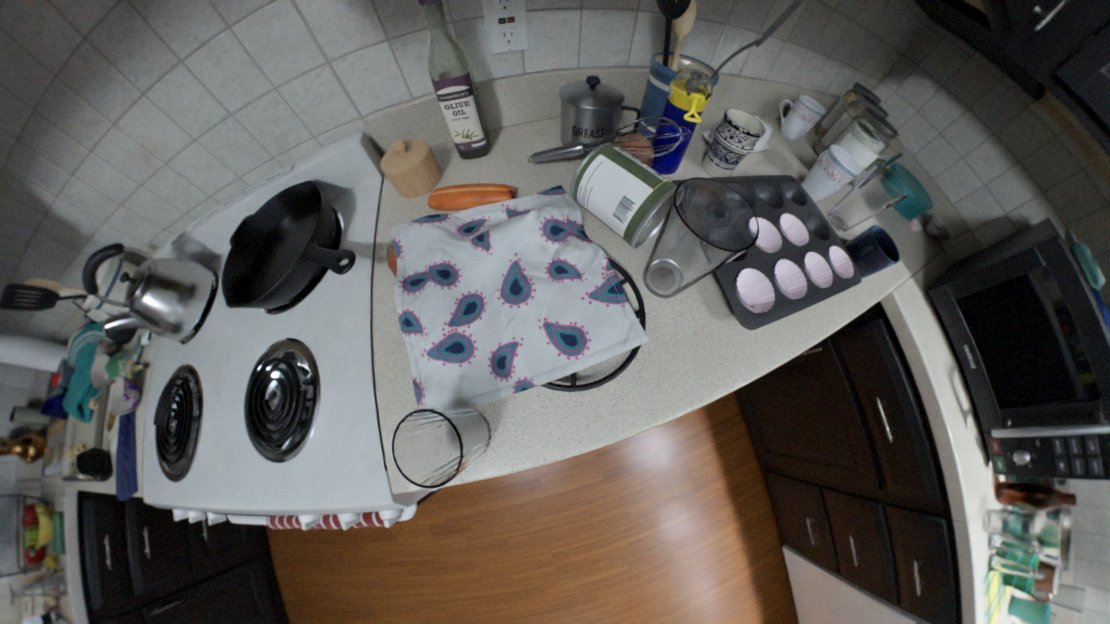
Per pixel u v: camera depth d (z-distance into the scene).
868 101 0.324
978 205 0.296
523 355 0.276
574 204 0.365
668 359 0.298
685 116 0.288
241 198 0.299
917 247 0.407
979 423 0.224
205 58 0.132
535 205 0.379
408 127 0.391
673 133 0.313
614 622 0.723
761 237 0.366
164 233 0.270
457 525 0.891
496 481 0.978
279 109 0.258
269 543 0.712
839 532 0.479
